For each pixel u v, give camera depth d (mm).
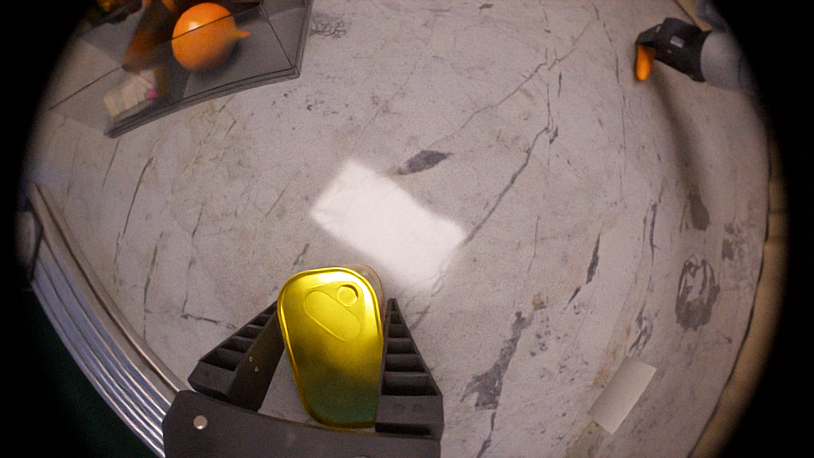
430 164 228
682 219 238
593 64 244
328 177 224
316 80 229
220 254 217
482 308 223
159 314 210
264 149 224
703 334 232
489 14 241
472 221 226
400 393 105
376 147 227
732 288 239
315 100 228
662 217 236
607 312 227
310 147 225
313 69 229
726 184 249
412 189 226
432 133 229
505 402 218
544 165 232
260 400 105
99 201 212
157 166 218
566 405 220
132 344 190
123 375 164
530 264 226
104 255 209
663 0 274
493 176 229
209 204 219
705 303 234
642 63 223
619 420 170
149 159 218
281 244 220
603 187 233
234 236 219
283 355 214
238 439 59
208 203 219
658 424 221
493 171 229
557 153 233
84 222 209
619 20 255
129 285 209
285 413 211
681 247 236
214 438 56
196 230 217
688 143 247
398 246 223
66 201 208
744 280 242
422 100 231
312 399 136
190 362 209
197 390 84
